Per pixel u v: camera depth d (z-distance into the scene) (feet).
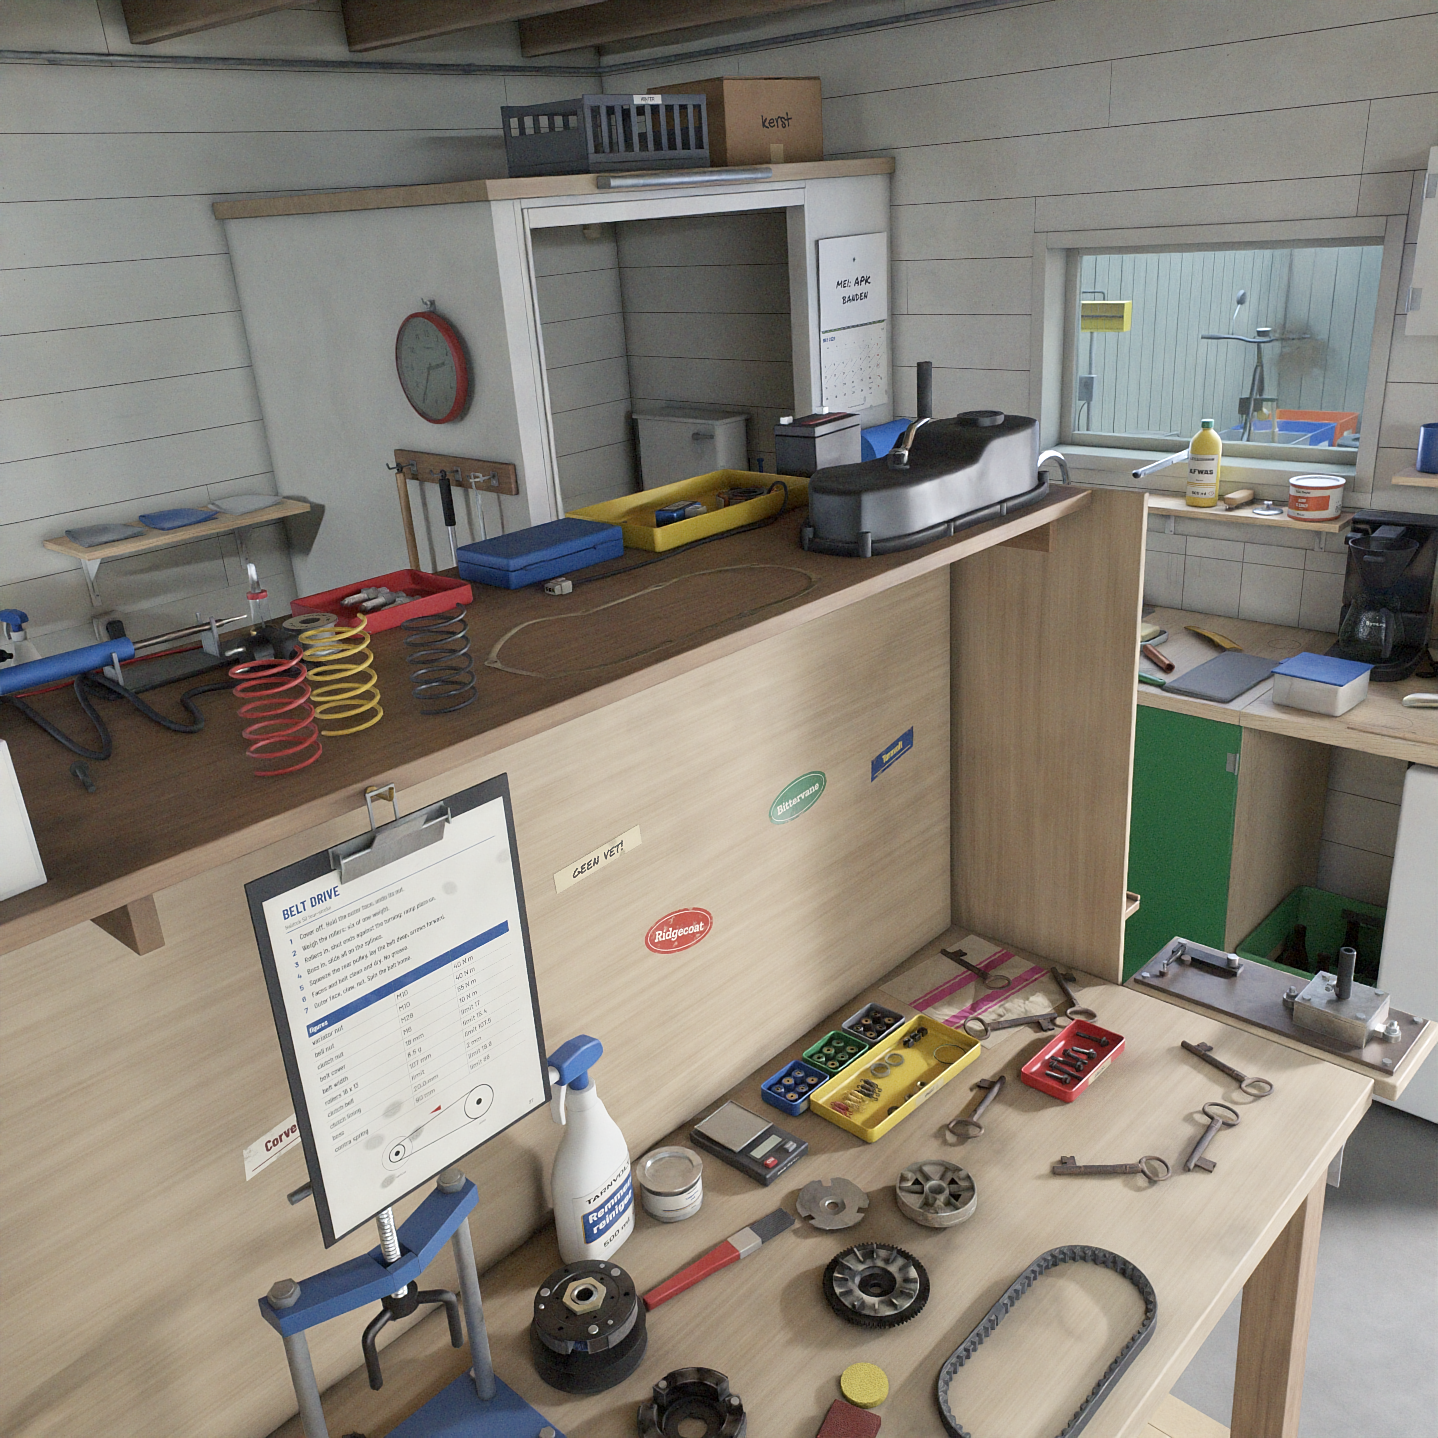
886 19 11.491
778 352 13.652
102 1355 3.805
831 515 4.867
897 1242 4.875
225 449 11.958
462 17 10.896
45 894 2.768
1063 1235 4.857
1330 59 9.441
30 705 3.897
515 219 9.254
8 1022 3.403
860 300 12.134
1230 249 10.610
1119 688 5.800
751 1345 4.491
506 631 4.269
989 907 6.716
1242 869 10.034
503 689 3.754
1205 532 11.131
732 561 4.892
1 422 10.594
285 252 11.010
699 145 10.779
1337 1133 5.291
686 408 14.745
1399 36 9.125
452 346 9.659
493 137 13.315
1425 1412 7.464
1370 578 9.535
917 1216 4.914
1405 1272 8.370
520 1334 4.602
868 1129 5.352
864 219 11.984
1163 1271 4.675
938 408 12.539
